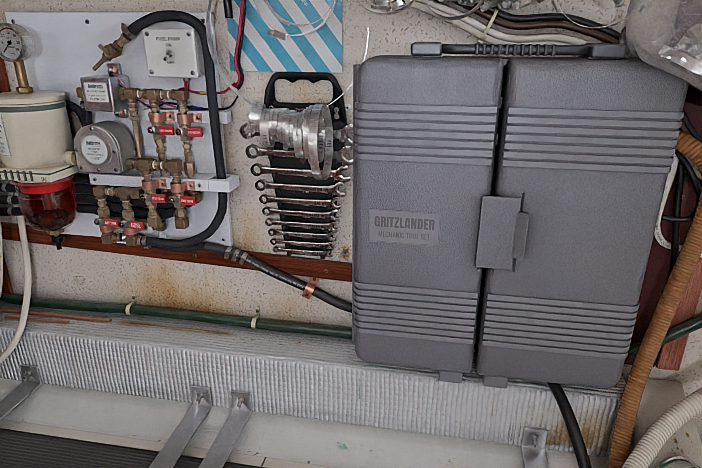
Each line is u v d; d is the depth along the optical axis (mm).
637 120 660
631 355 881
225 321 1025
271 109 791
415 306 813
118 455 921
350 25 813
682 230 824
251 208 957
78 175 966
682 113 651
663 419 761
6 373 1069
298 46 835
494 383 844
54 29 888
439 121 705
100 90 848
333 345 977
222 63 870
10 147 839
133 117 877
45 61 912
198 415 972
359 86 710
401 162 734
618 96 655
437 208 749
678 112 648
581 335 781
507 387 874
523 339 798
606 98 658
